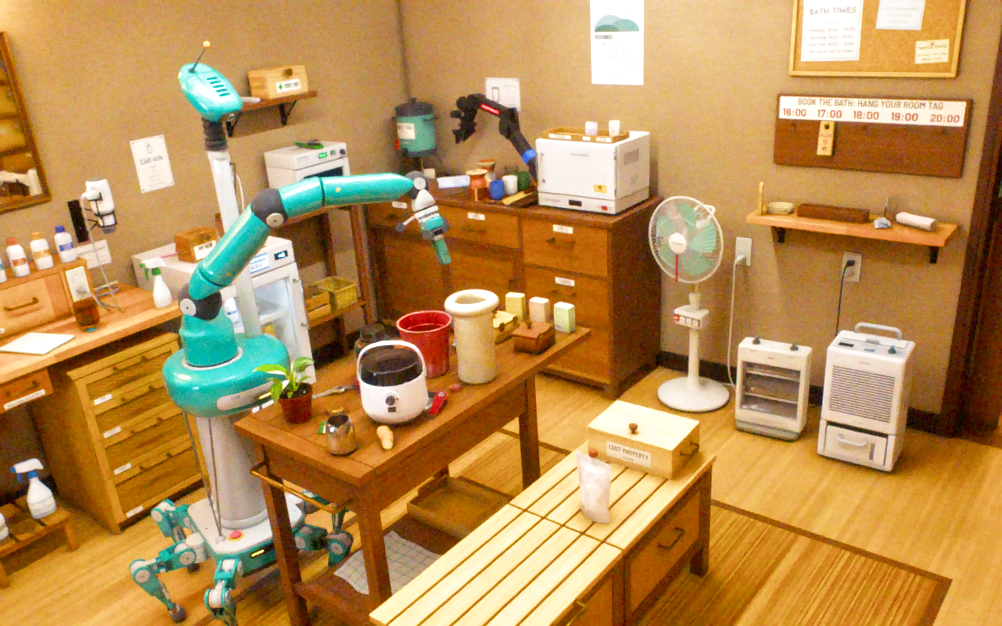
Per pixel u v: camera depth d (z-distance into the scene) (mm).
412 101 4324
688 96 3560
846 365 3103
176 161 3591
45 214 3217
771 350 3348
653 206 3732
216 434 2528
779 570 2722
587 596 2102
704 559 2697
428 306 4442
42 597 2863
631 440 2501
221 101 2304
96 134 3307
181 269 3251
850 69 3118
